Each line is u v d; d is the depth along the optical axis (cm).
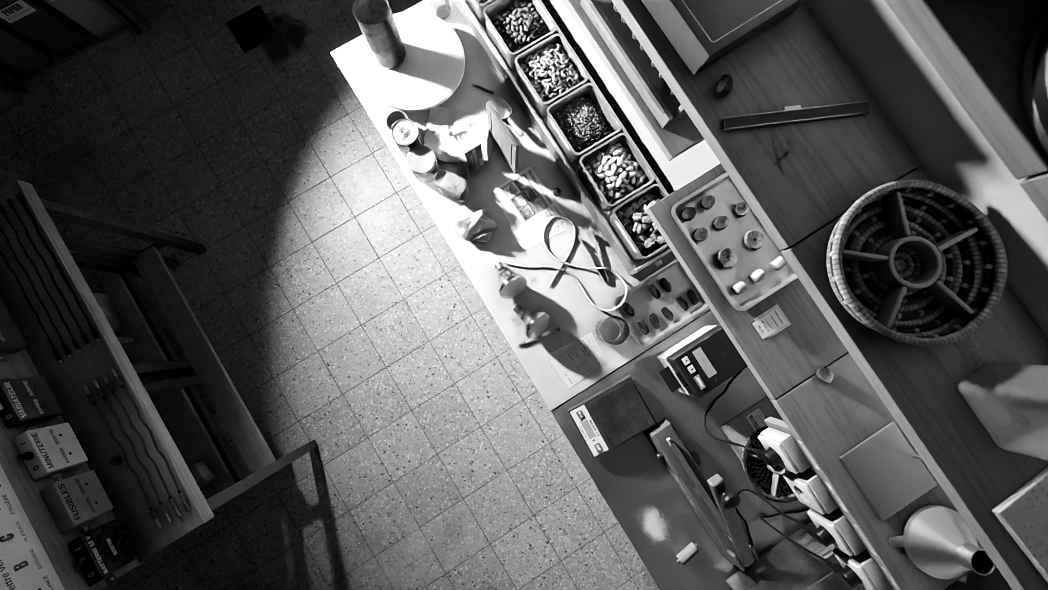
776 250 95.5
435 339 223.4
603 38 94.7
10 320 131.9
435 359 222.6
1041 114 32.6
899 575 90.0
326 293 224.6
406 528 214.9
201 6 237.3
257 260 225.5
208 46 235.4
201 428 192.4
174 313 196.7
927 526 88.3
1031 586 59.3
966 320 59.7
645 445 134.4
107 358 135.9
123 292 197.1
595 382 136.0
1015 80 33.7
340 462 217.2
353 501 215.6
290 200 228.8
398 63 136.9
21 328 136.3
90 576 116.2
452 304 225.2
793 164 64.1
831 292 62.5
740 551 117.8
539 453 219.3
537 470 218.5
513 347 136.4
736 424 135.1
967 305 60.9
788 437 95.8
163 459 133.5
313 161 230.7
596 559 215.2
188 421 192.6
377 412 219.7
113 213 226.4
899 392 61.3
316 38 236.9
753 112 64.7
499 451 219.0
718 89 63.4
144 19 236.2
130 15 224.3
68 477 126.3
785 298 94.7
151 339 195.5
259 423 218.2
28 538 110.2
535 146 142.4
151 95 232.4
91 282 223.0
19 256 138.2
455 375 222.0
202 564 211.8
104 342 135.3
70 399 134.6
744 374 136.9
